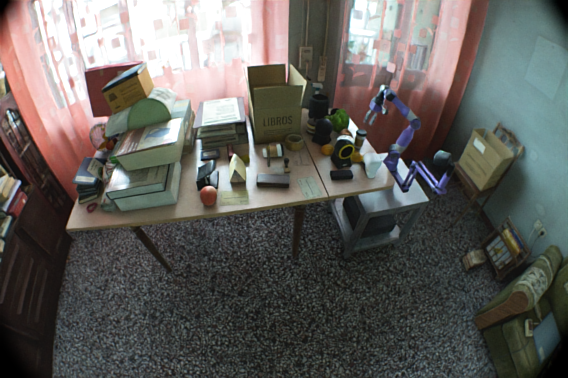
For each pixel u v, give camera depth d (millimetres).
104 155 1123
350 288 1461
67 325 997
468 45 1455
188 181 1108
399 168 1481
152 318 1230
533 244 1111
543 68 832
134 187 879
